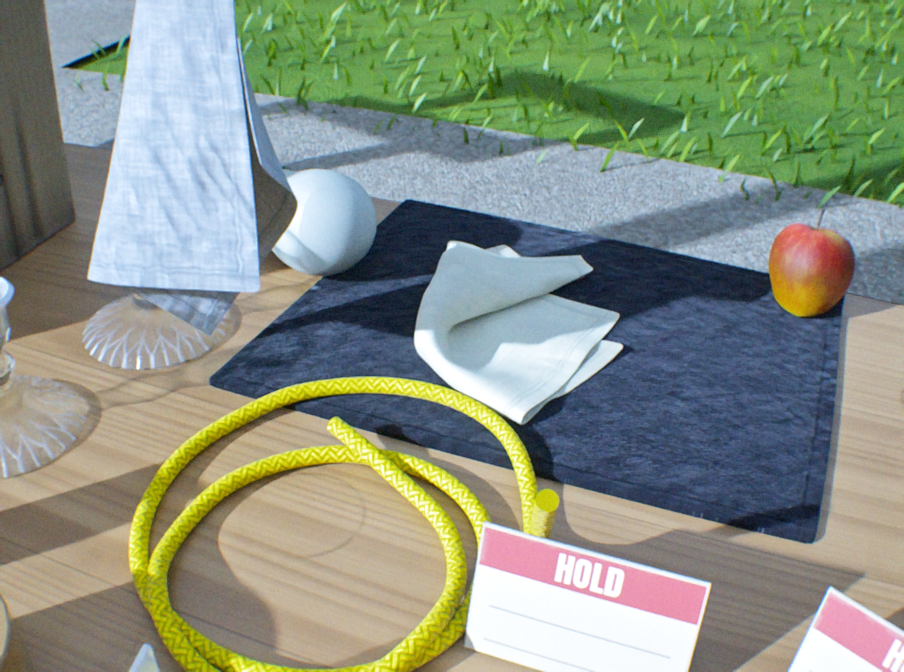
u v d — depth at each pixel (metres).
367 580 0.489
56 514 0.518
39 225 0.767
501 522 0.526
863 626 0.395
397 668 0.425
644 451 0.572
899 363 0.663
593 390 0.621
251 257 0.518
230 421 0.578
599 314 0.694
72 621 0.456
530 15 4.199
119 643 0.447
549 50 3.651
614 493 0.544
